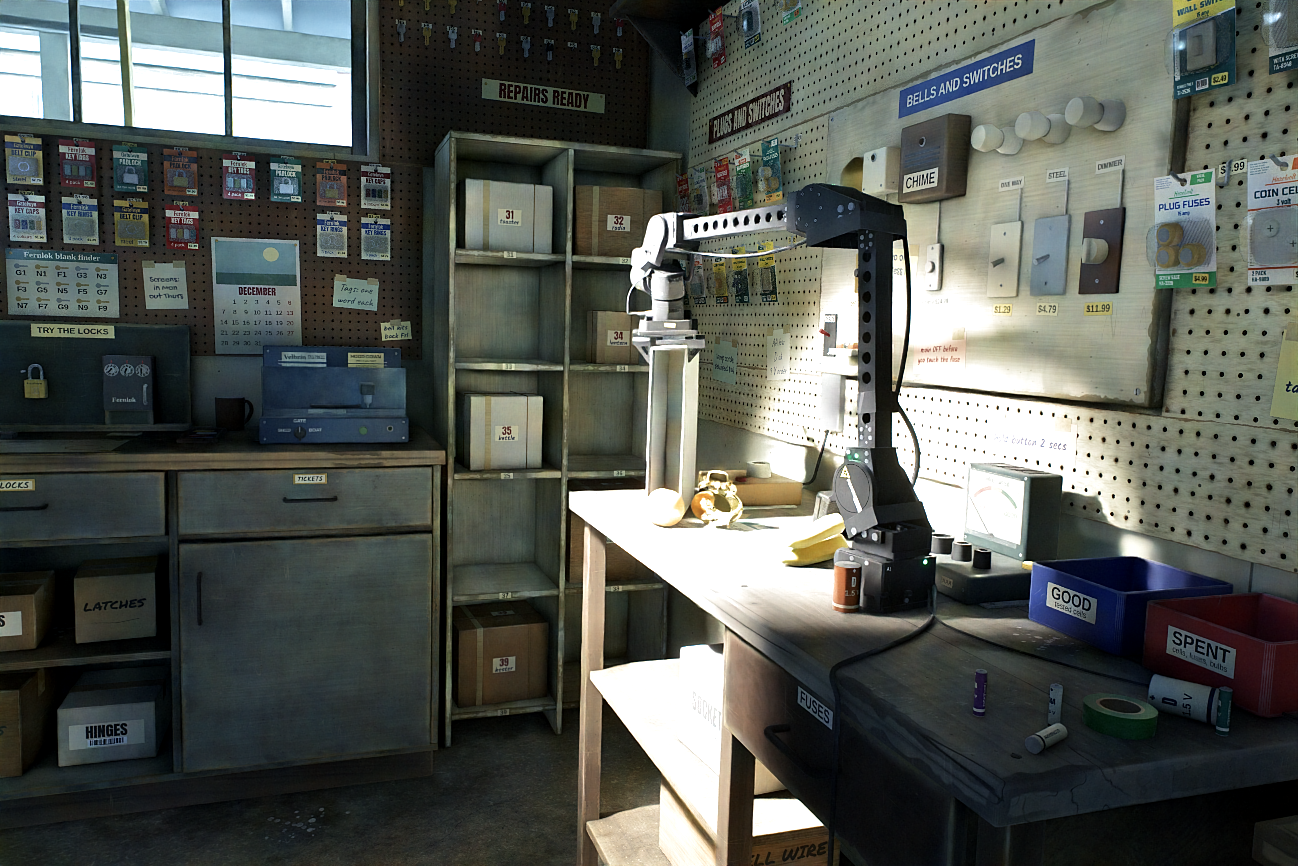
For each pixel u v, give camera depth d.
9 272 2.706
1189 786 0.854
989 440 1.608
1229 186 1.189
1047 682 1.021
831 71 2.089
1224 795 0.975
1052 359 1.446
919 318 1.761
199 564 2.401
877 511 1.272
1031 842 0.829
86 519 2.309
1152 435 1.298
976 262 1.609
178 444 2.506
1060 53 1.428
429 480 2.561
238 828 2.411
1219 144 1.202
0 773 2.406
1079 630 1.161
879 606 1.250
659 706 1.913
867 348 1.307
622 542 1.735
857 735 1.010
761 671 1.226
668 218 1.668
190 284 2.858
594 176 3.210
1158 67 1.265
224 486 2.399
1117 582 1.286
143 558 2.665
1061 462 1.454
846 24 2.030
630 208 2.944
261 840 2.359
